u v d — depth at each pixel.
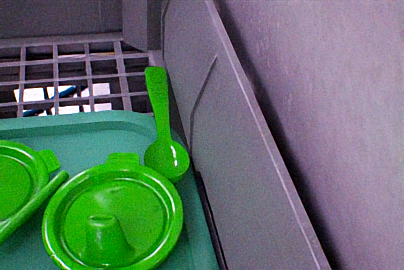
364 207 0.204
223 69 0.295
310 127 0.257
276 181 0.232
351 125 0.209
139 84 0.481
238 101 0.274
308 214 0.273
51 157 0.331
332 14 0.217
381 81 0.180
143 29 0.437
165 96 0.380
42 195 0.301
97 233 0.267
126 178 0.319
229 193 0.271
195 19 0.347
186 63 0.353
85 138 0.365
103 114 0.373
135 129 0.370
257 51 0.347
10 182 0.319
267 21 0.316
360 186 0.205
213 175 0.292
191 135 0.341
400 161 0.172
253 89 0.369
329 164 0.236
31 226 0.309
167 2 0.403
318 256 0.202
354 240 0.216
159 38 0.443
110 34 0.462
